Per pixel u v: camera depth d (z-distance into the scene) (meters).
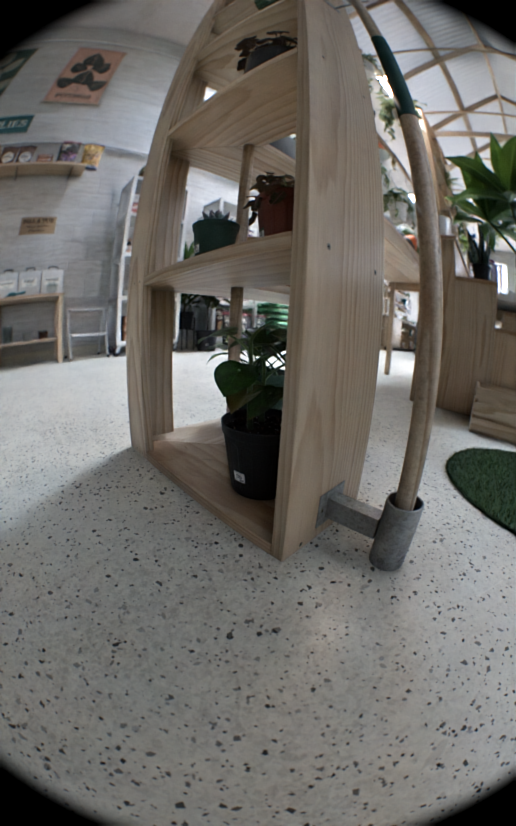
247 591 0.277
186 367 1.848
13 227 1.593
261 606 0.257
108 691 0.127
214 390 1.224
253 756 0.094
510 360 0.895
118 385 1.245
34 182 1.532
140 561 0.299
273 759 0.091
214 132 0.384
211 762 0.084
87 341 2.630
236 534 0.374
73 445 0.587
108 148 1.941
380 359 3.663
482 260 0.925
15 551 0.244
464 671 0.140
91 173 1.963
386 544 0.298
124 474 0.497
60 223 1.976
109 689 0.130
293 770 0.080
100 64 1.031
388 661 0.178
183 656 0.186
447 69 0.732
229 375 0.362
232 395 0.424
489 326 0.938
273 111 0.316
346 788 0.055
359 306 0.322
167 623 0.220
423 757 0.065
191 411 0.914
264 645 0.208
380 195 0.319
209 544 0.349
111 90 1.460
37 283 1.836
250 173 0.462
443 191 1.937
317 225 0.237
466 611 0.214
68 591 0.222
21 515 0.315
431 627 0.207
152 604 0.240
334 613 0.246
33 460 0.484
